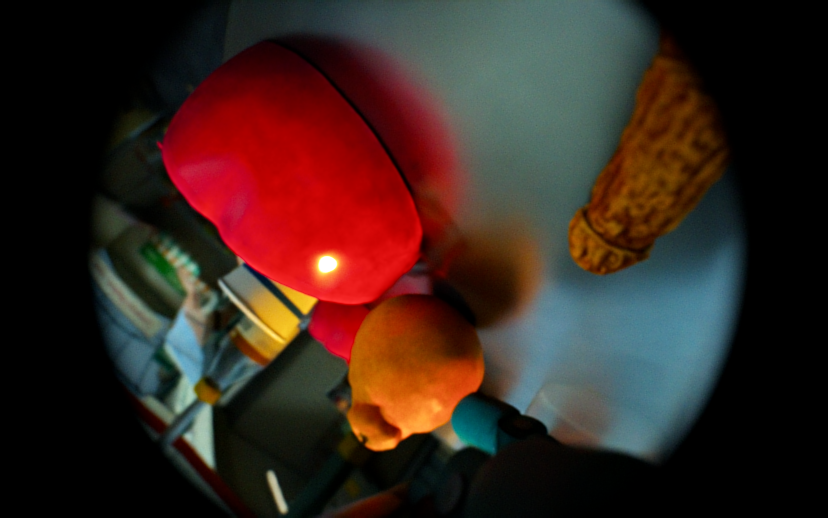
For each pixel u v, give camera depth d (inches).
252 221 3.57
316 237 3.79
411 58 2.74
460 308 6.22
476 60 2.37
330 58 3.41
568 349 4.62
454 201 3.87
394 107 3.35
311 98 3.55
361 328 5.94
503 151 2.85
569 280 3.52
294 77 3.53
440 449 62.54
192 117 3.44
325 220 3.75
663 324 2.97
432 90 2.86
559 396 6.21
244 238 3.65
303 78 3.56
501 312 5.19
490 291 4.92
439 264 5.41
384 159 3.99
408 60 2.78
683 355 3.05
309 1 2.94
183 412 31.78
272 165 3.44
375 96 3.42
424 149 3.54
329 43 3.24
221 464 90.03
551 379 5.84
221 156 3.36
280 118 3.42
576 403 5.91
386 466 63.10
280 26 3.51
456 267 5.08
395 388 4.89
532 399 7.47
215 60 91.71
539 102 2.29
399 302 5.78
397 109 3.35
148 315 233.48
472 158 3.16
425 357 4.97
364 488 56.49
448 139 3.19
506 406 4.00
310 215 3.67
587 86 1.97
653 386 3.81
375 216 4.06
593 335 3.95
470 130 2.92
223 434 111.73
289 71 3.54
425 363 4.94
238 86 3.40
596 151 2.26
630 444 5.66
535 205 3.07
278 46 3.73
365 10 2.63
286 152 3.46
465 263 4.80
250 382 141.97
